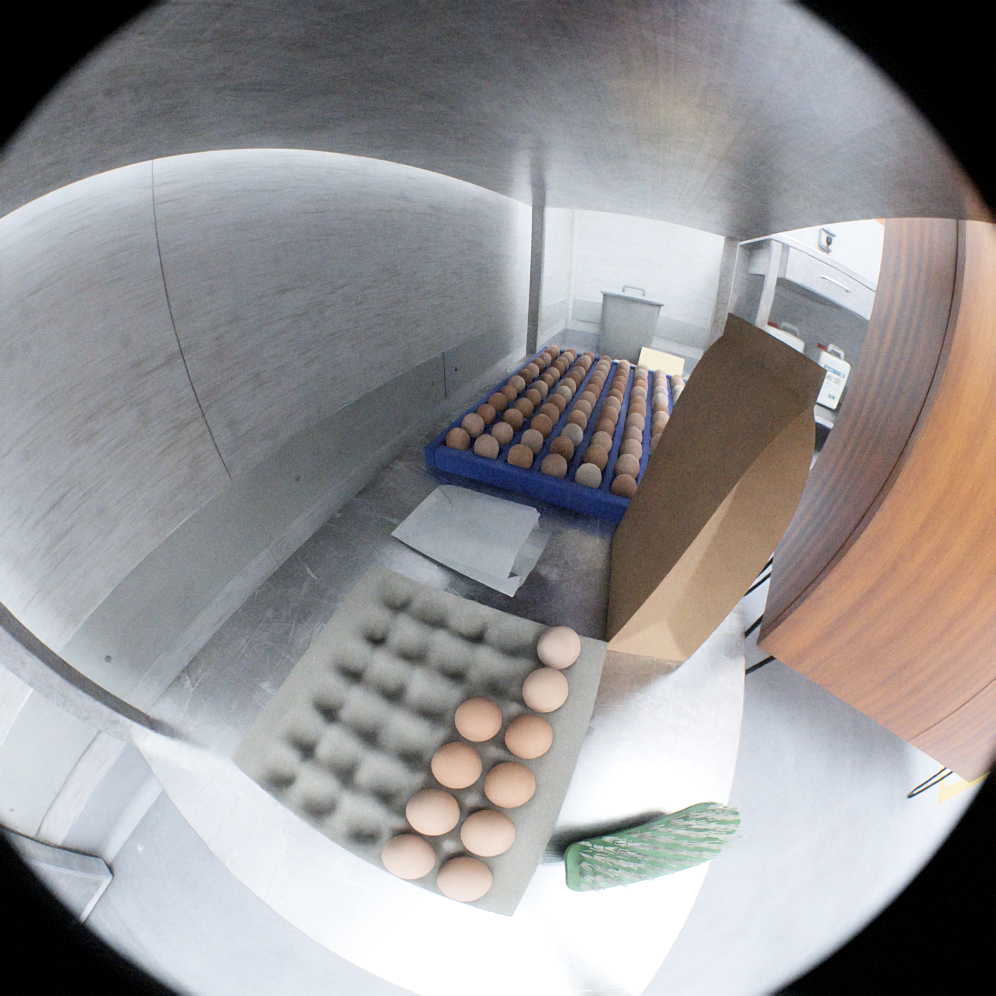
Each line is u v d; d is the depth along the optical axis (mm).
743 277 1248
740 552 224
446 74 126
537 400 734
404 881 151
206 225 237
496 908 121
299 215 347
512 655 329
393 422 741
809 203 173
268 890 111
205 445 362
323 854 161
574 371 845
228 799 180
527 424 672
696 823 135
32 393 117
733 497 223
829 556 240
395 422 748
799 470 156
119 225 136
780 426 147
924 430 101
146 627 297
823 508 305
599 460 543
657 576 260
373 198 445
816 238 826
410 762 237
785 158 114
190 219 213
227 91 70
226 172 214
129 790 196
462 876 132
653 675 309
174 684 265
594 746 256
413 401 786
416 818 171
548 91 149
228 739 234
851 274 527
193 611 377
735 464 184
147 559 298
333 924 98
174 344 275
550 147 303
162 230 189
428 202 568
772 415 157
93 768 147
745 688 442
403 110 189
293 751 228
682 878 122
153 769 170
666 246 1382
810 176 115
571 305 1876
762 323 898
